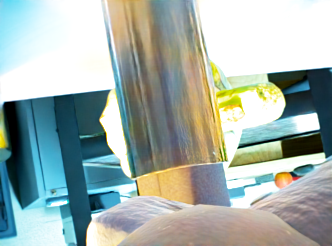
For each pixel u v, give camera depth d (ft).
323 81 4.604
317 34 1.476
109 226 0.296
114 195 7.997
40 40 1.144
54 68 1.356
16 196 8.860
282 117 4.684
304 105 4.644
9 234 7.579
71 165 5.088
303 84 8.072
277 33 1.406
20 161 8.208
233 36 1.367
